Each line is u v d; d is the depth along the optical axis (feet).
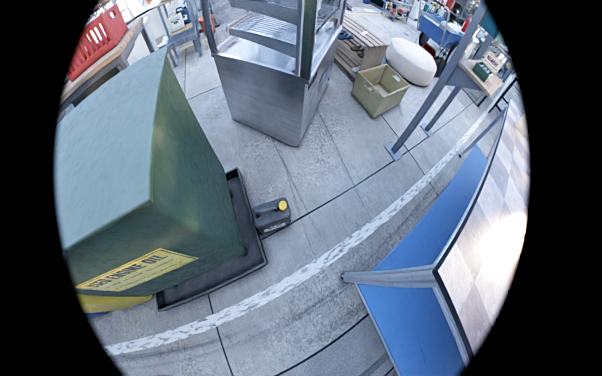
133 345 1.982
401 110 5.160
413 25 10.865
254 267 2.733
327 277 2.934
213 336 2.372
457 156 4.376
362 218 3.463
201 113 4.809
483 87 1.673
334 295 2.786
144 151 0.688
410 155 4.285
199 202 1.281
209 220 1.378
